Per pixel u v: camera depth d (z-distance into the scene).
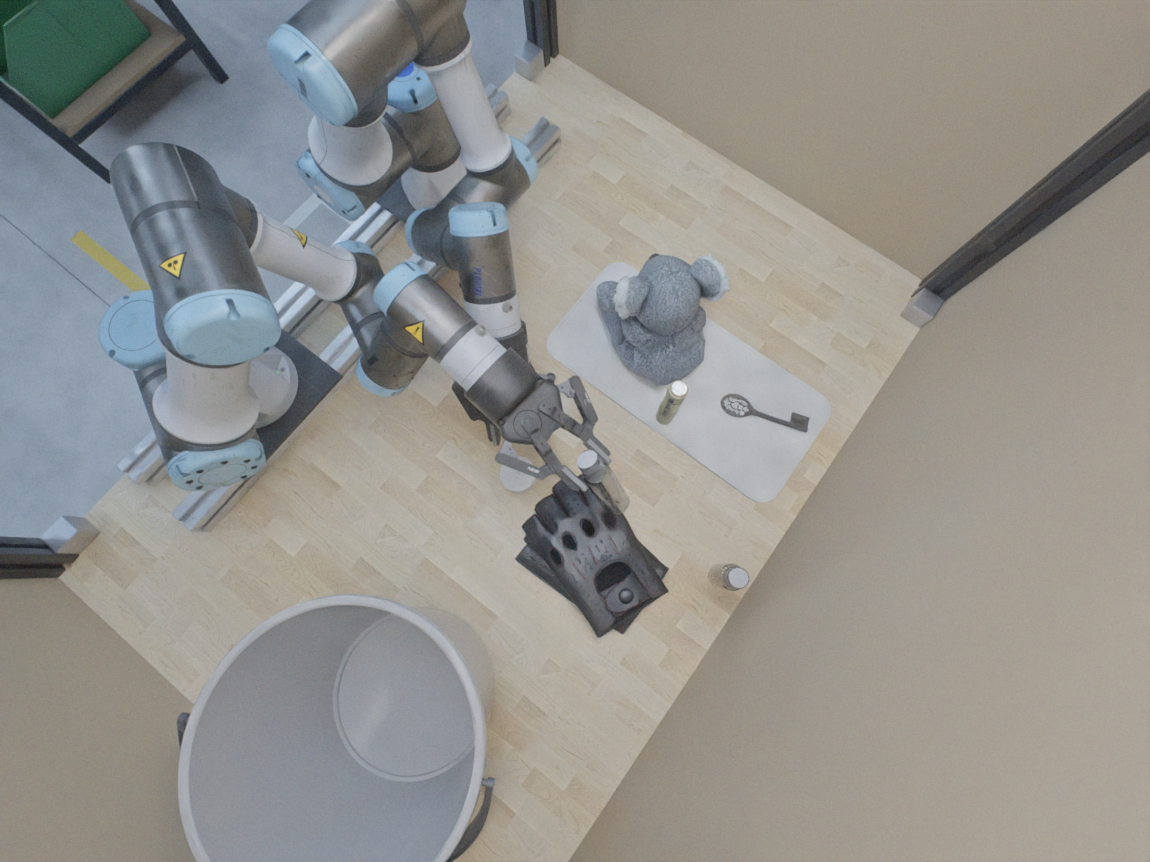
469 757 0.669
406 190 0.811
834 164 0.797
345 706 0.712
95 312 1.813
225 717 0.524
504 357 0.559
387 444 0.799
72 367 1.767
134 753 0.590
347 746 0.696
